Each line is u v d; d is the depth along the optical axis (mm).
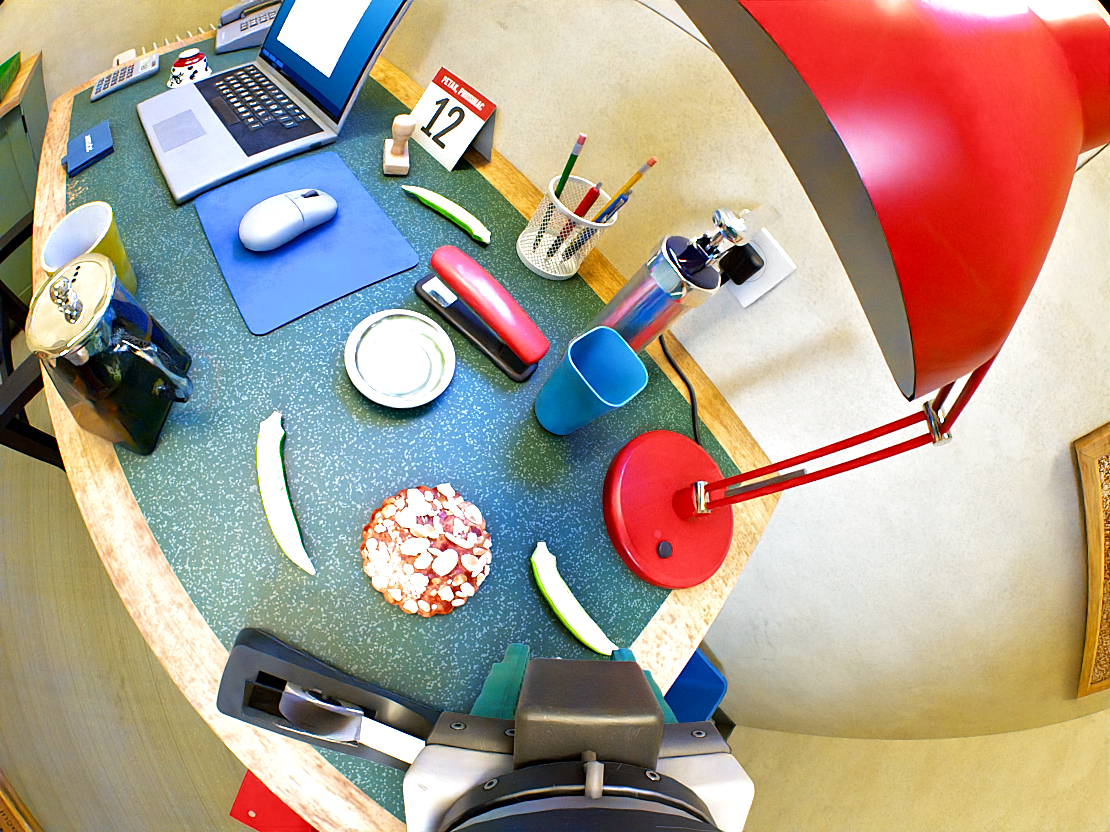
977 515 351
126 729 486
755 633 786
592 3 329
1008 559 327
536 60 423
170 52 352
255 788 592
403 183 450
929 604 452
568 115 454
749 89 114
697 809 58
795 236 375
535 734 75
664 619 391
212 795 533
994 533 336
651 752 73
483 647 313
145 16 384
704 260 287
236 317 313
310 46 363
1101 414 175
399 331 370
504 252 473
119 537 210
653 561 388
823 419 466
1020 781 233
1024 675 324
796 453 519
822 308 398
